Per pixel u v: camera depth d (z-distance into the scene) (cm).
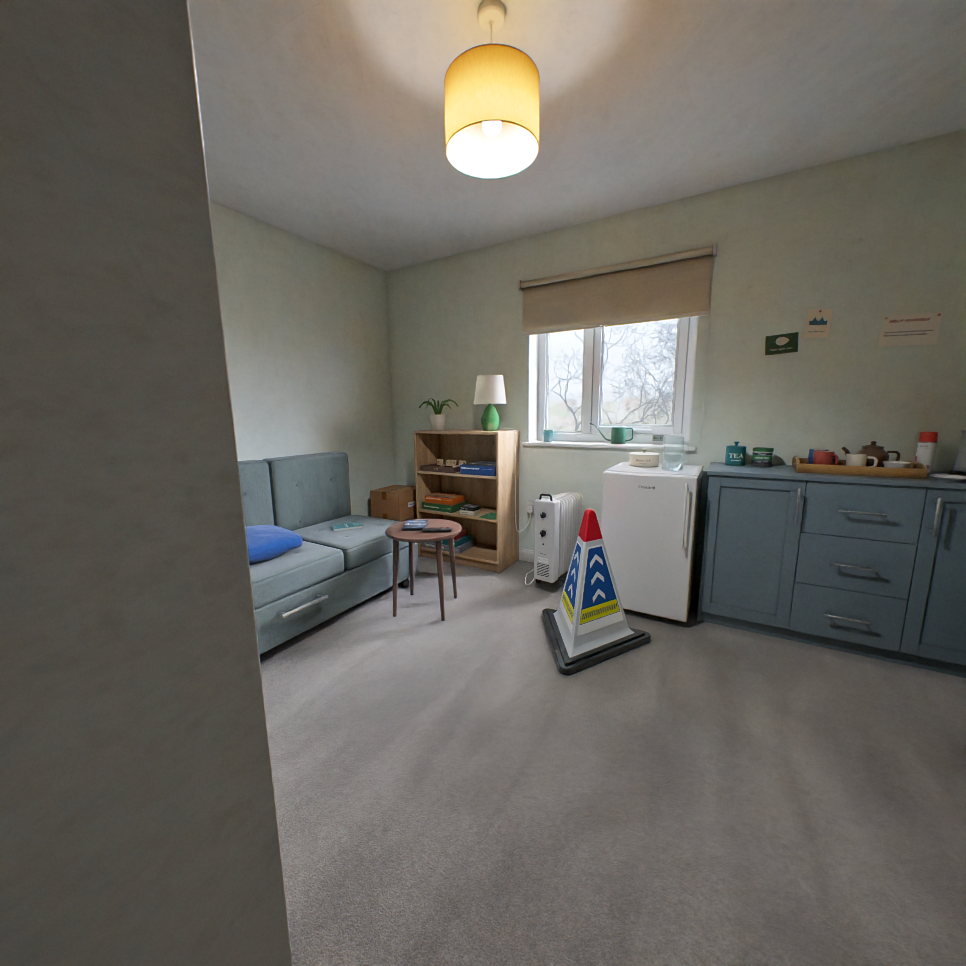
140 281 6.9
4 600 5.9
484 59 118.6
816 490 197.2
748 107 171.5
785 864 108.8
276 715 165.0
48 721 6.4
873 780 133.0
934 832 116.5
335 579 230.9
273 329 279.8
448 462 341.9
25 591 6.0
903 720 158.4
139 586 7.2
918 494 179.5
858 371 216.4
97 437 6.6
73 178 6.1
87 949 7.0
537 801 127.2
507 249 303.9
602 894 102.5
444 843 115.1
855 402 218.8
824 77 156.5
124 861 7.3
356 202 244.5
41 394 6.0
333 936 94.9
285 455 294.5
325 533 264.7
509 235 292.6
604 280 271.7
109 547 6.8
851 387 218.7
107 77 6.4
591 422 308.3
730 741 149.4
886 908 99.0
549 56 145.8
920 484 177.8
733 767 138.5
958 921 96.3
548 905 100.4
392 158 202.9
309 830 119.2
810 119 179.0
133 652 7.2
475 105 121.1
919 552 182.0
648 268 257.8
